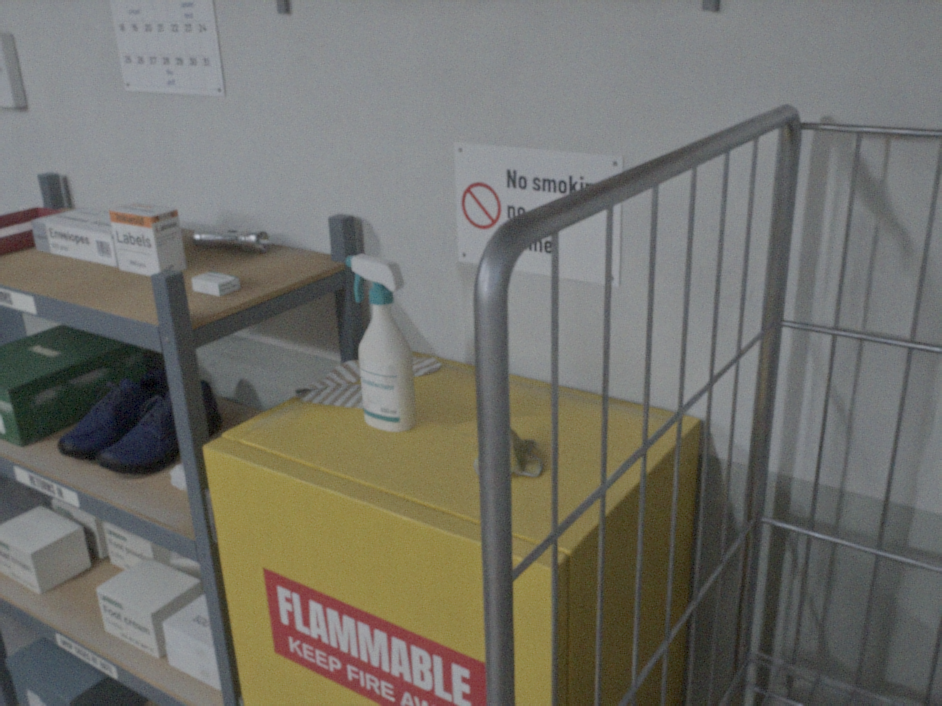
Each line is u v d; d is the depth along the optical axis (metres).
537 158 1.436
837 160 1.194
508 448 0.659
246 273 1.627
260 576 1.408
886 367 1.247
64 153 2.128
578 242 1.445
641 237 1.386
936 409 1.229
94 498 1.680
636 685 1.026
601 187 0.717
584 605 1.161
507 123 1.449
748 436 1.396
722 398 1.399
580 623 1.161
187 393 1.419
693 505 1.458
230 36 1.717
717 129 1.268
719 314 1.357
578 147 1.394
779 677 1.509
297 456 1.335
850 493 1.335
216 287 1.509
